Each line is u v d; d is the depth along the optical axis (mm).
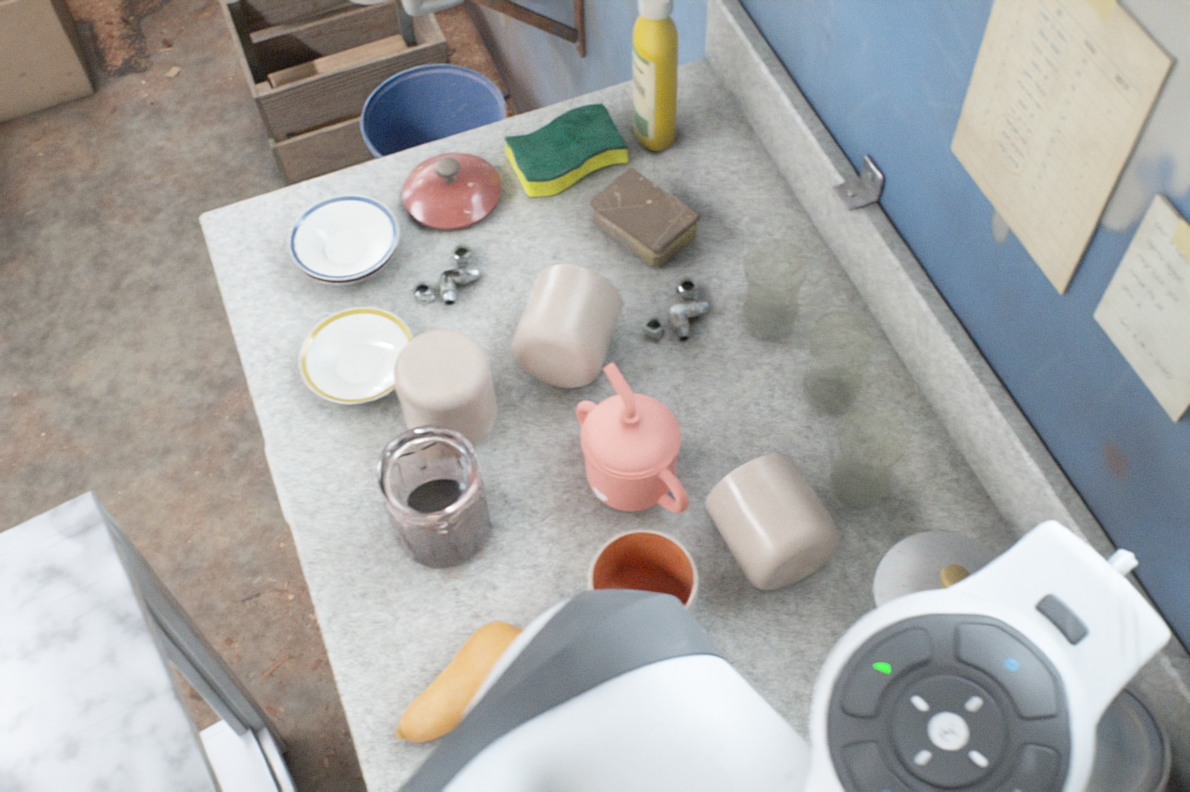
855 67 1050
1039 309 903
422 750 942
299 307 1168
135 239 2350
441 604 1004
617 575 999
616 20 1651
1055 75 785
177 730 1072
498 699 419
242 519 2026
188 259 2318
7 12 2344
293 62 2542
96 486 2071
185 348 2211
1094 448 896
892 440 1065
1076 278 846
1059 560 498
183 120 2509
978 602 382
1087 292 840
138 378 2182
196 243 2338
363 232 1197
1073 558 498
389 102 2226
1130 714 816
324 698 1861
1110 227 791
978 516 1024
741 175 1230
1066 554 499
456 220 1199
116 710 1084
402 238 1206
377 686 970
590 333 1053
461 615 998
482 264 1185
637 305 1152
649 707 418
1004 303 947
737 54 1230
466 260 1179
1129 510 879
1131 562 533
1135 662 481
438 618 998
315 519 1049
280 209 1233
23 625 1130
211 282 2287
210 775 1057
